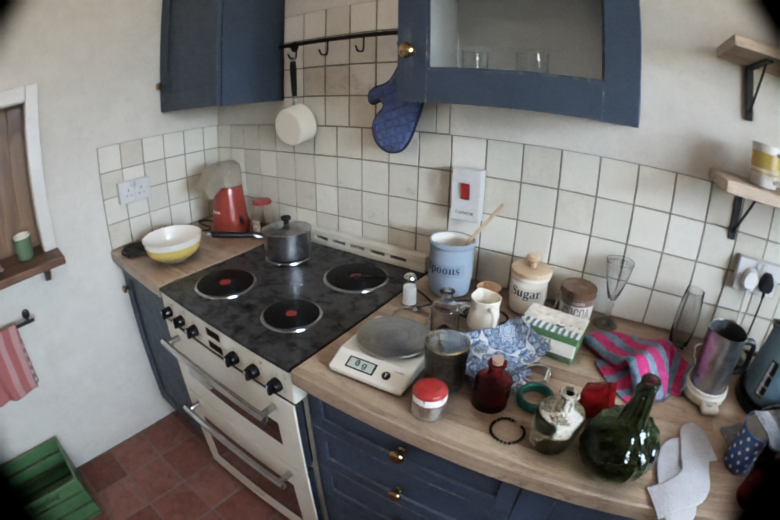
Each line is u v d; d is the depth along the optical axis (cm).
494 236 111.5
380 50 113.2
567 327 81.2
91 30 103.9
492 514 65.4
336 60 123.1
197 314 98.0
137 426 155.1
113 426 142.9
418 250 127.5
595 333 85.4
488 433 62.9
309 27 124.7
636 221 87.1
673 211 80.5
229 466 129.7
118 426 145.4
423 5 72.5
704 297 79.7
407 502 79.0
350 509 95.1
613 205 89.7
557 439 53.0
